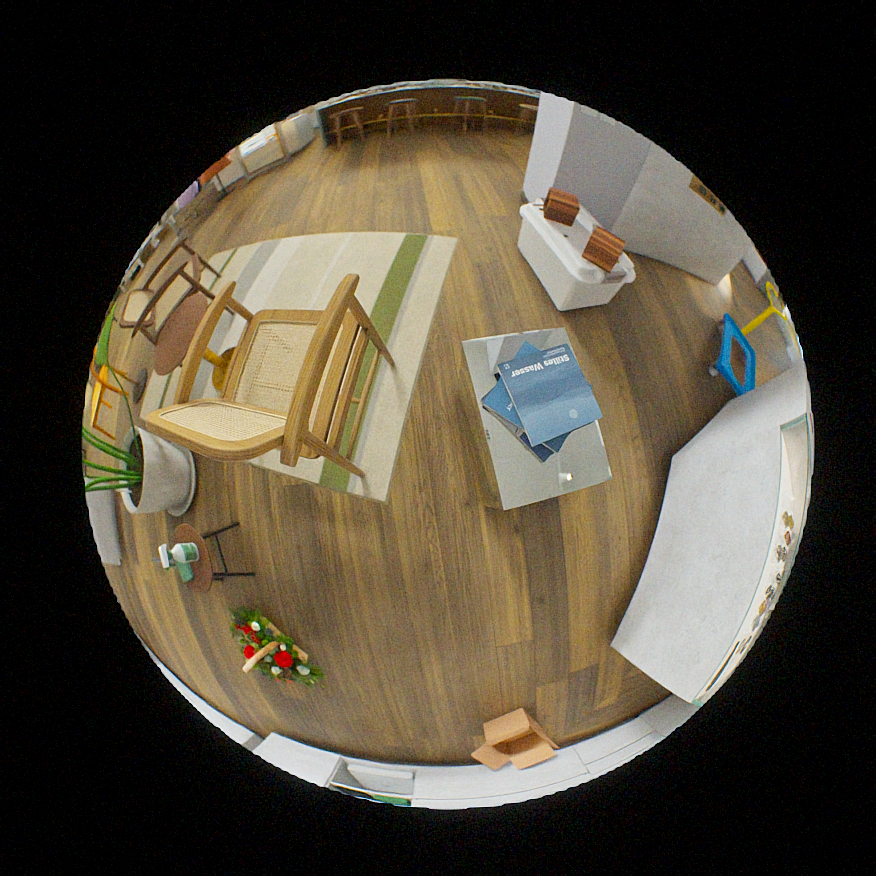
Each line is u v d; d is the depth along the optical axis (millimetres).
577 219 1026
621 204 1021
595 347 1264
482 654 1030
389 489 1150
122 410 1230
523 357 728
